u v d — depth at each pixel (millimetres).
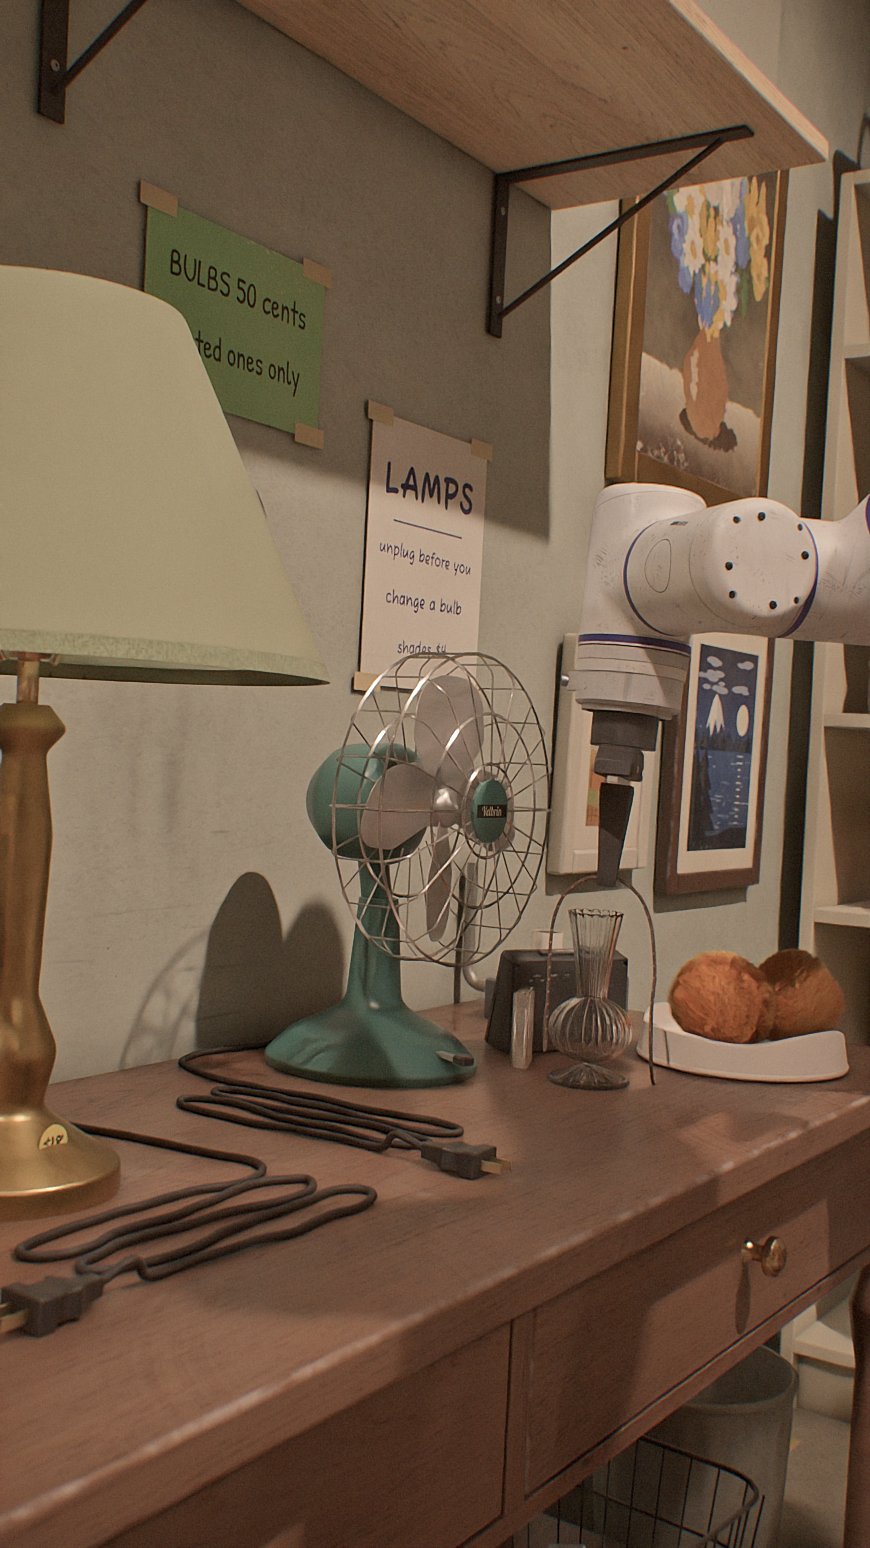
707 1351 1190
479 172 1733
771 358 2387
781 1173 1196
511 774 1848
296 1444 767
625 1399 1074
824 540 1249
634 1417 1091
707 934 2349
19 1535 568
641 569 1269
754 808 2425
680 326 2125
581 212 1929
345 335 1543
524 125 1616
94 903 1294
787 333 2507
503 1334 931
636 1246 987
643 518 1324
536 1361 966
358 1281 825
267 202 1438
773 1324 1304
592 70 1481
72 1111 1163
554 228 1875
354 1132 1121
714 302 2212
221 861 1423
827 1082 1418
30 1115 949
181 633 828
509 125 1618
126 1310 768
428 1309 792
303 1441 772
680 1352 1148
